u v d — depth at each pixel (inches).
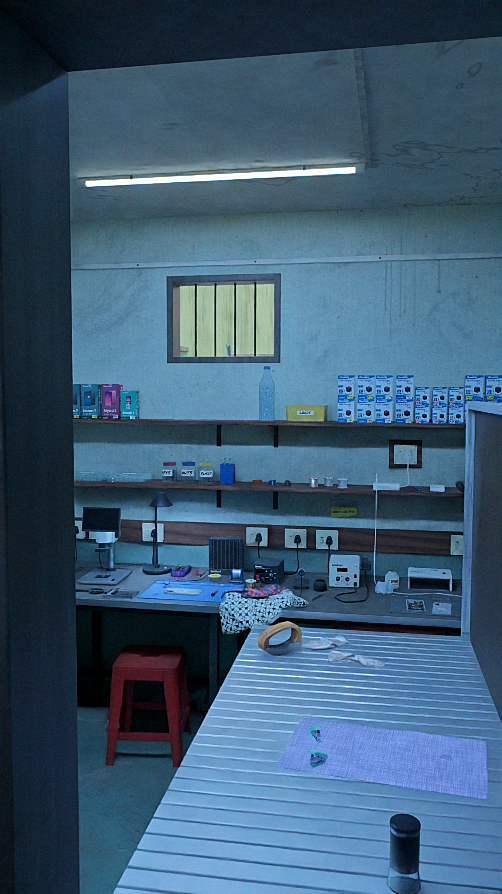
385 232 140.75
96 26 24.84
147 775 128.14
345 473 145.47
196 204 138.40
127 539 154.36
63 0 23.21
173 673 130.91
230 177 116.80
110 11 23.86
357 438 144.54
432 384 141.17
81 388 146.24
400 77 82.37
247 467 149.05
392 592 132.43
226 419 149.14
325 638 110.10
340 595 131.18
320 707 87.80
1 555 24.50
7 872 25.32
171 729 130.88
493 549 91.32
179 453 151.49
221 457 149.90
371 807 66.62
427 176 119.95
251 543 148.25
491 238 137.30
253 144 104.79
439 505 142.56
